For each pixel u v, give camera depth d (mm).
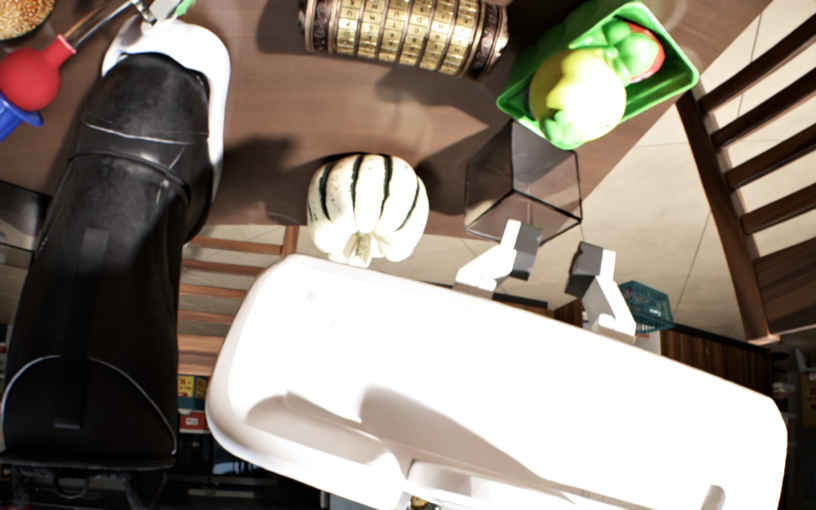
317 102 266
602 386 120
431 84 253
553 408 118
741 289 393
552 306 2937
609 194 1469
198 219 316
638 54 164
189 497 8631
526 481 112
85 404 163
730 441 117
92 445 167
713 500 114
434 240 1977
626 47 162
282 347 119
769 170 330
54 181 292
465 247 2050
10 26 103
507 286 2587
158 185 183
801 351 3536
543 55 190
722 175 375
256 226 1759
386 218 325
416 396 119
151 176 177
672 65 184
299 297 124
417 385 118
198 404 5229
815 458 4797
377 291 126
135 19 147
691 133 399
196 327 3545
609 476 115
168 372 216
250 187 377
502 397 118
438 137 317
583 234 1828
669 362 125
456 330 123
